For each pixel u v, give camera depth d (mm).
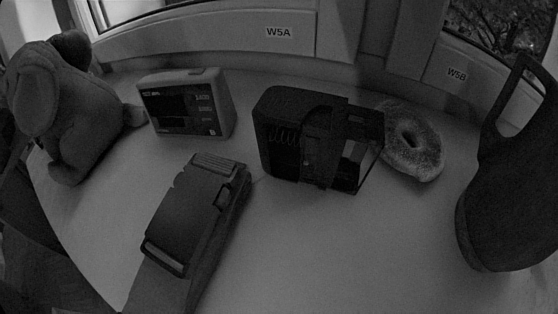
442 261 130
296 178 190
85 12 236
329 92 273
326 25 206
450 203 164
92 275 121
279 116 129
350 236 157
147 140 231
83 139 167
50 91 100
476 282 106
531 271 74
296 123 127
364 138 120
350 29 200
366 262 142
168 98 186
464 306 95
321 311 121
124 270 132
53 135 138
